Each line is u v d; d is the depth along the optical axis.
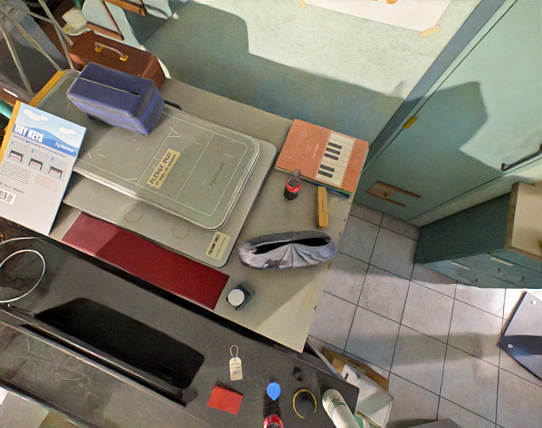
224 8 0.932
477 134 0.986
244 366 0.763
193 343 0.781
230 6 0.916
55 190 0.861
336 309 1.688
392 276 1.756
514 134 0.933
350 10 0.775
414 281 1.746
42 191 0.867
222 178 0.845
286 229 0.882
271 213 0.900
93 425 0.842
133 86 0.807
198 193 0.828
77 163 0.860
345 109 1.134
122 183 0.838
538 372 1.577
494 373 1.583
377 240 1.834
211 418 0.723
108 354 0.620
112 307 0.813
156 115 0.872
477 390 1.554
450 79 0.842
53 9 1.521
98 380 0.868
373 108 1.068
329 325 1.657
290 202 0.913
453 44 0.747
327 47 0.908
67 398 0.865
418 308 1.692
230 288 0.820
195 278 0.827
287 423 0.720
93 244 0.859
